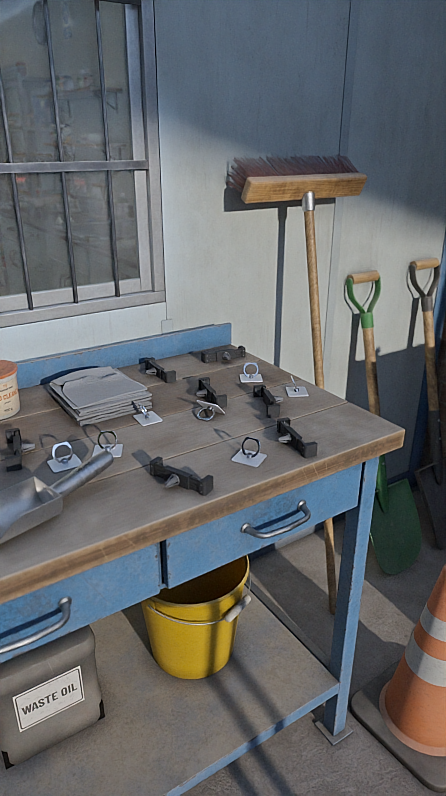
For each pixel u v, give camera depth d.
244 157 1.519
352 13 1.545
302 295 1.796
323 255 1.787
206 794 1.349
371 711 1.518
